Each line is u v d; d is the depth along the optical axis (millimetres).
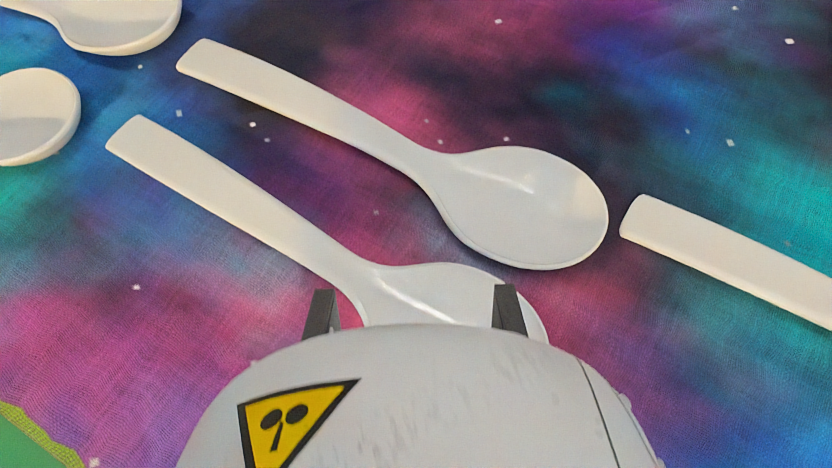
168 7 218
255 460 57
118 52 203
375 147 185
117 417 159
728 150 192
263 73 202
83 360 166
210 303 173
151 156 189
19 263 181
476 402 61
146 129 196
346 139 187
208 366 164
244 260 179
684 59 211
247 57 207
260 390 68
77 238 184
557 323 167
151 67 216
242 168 195
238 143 199
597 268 175
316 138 199
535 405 62
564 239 171
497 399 62
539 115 201
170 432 157
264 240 171
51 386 163
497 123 200
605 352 163
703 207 183
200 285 176
